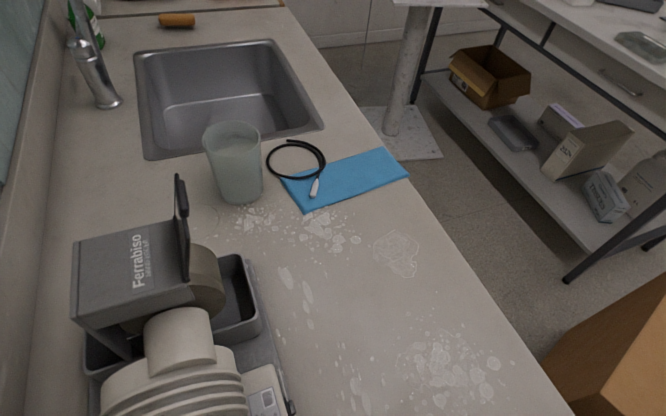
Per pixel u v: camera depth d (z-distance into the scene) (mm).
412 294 544
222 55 973
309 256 570
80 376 434
